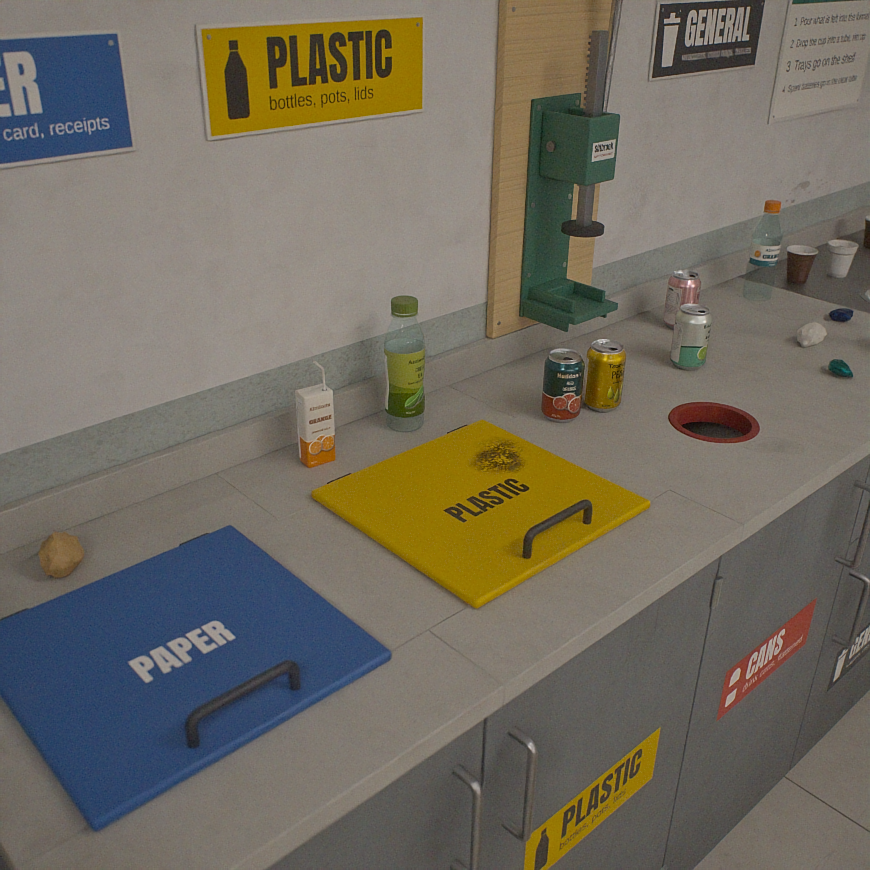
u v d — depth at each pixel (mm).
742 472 1429
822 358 1826
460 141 1531
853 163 2514
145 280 1241
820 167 2397
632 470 1431
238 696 927
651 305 2055
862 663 2094
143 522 1289
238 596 1123
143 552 1227
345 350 1524
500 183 1600
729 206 2166
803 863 1913
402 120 1435
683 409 1618
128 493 1317
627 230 1930
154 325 1274
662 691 1379
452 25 1435
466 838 1132
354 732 952
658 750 1452
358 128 1385
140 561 1209
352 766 913
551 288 1730
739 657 1548
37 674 1001
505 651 1063
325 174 1375
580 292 1760
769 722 1785
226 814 861
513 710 1098
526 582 1178
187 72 1179
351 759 921
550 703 1154
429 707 984
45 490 1247
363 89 1359
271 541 1252
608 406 1593
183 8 1146
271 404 1460
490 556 1201
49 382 1201
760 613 1541
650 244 2004
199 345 1333
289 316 1423
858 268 2337
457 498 1325
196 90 1195
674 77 1845
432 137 1488
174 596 1121
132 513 1309
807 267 2200
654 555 1233
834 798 2060
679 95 1886
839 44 2231
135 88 1142
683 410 1619
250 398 1428
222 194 1273
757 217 2271
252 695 976
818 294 2160
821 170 2406
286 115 1288
